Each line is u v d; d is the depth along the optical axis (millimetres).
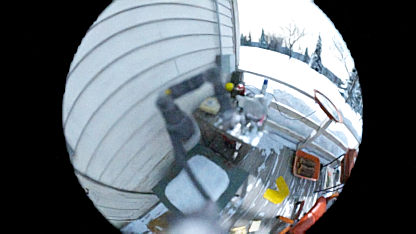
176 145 291
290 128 950
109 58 96
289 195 449
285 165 791
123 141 242
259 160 950
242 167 927
